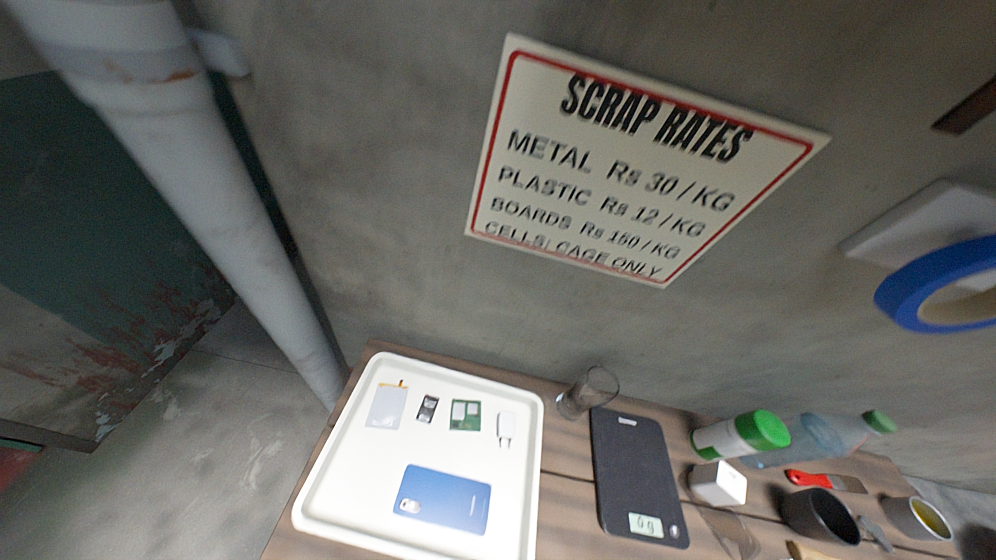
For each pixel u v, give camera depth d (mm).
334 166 347
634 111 255
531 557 436
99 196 880
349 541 409
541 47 232
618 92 246
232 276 394
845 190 282
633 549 501
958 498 793
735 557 523
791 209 304
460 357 678
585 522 513
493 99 264
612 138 274
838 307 394
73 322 891
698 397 650
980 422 554
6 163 700
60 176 792
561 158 295
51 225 797
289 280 454
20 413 826
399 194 363
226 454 1092
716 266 373
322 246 458
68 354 898
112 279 961
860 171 268
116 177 908
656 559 499
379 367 617
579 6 215
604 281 423
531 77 248
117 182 914
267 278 415
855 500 634
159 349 1170
